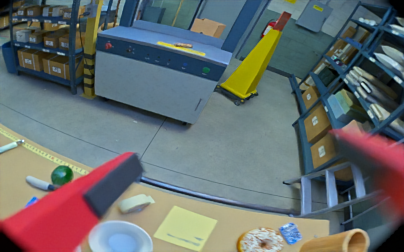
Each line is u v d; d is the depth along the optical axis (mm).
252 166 1608
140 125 1637
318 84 2208
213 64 1196
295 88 2798
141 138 1539
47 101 1529
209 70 1224
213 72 1241
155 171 1349
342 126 1491
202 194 444
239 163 1600
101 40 1184
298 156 1845
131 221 312
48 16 1150
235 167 1557
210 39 1498
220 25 1803
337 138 55
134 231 236
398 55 961
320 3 2104
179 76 1315
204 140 1698
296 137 2073
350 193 1485
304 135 1914
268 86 2833
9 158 312
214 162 1546
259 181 1502
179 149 1557
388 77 1541
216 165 1528
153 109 1606
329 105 1729
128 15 1240
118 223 223
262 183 1493
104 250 205
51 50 1318
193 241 308
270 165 1664
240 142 1790
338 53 2482
